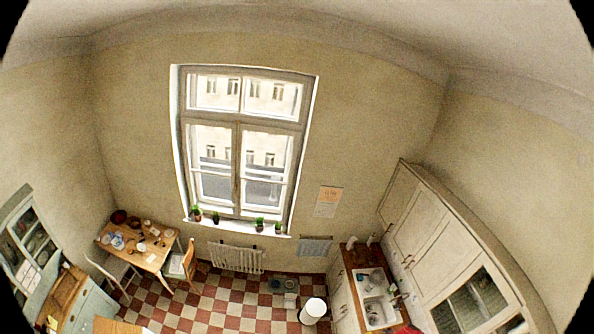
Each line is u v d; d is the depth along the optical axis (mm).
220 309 1781
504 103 725
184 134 1605
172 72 1254
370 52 1239
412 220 1348
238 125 1589
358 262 1863
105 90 1171
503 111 743
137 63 1129
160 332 1174
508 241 597
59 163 807
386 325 1187
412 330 681
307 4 860
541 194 414
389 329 921
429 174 1506
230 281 2211
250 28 1130
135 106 1311
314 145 1594
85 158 1227
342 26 1091
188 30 1076
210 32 1116
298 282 2423
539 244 345
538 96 406
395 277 1702
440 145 1446
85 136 1192
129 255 1388
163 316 1387
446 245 921
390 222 1664
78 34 551
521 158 600
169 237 1848
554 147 329
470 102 1068
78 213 1079
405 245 1357
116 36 926
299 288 2329
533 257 358
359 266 1873
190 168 1795
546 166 393
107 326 560
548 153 378
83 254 944
